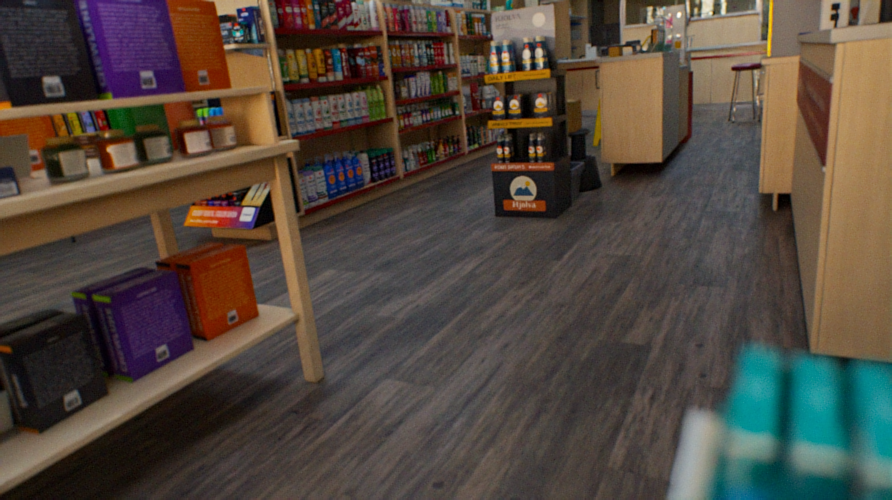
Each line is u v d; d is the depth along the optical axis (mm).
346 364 1979
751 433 192
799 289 2220
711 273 2461
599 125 6299
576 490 1297
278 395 1822
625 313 2160
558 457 1410
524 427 1540
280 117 3668
